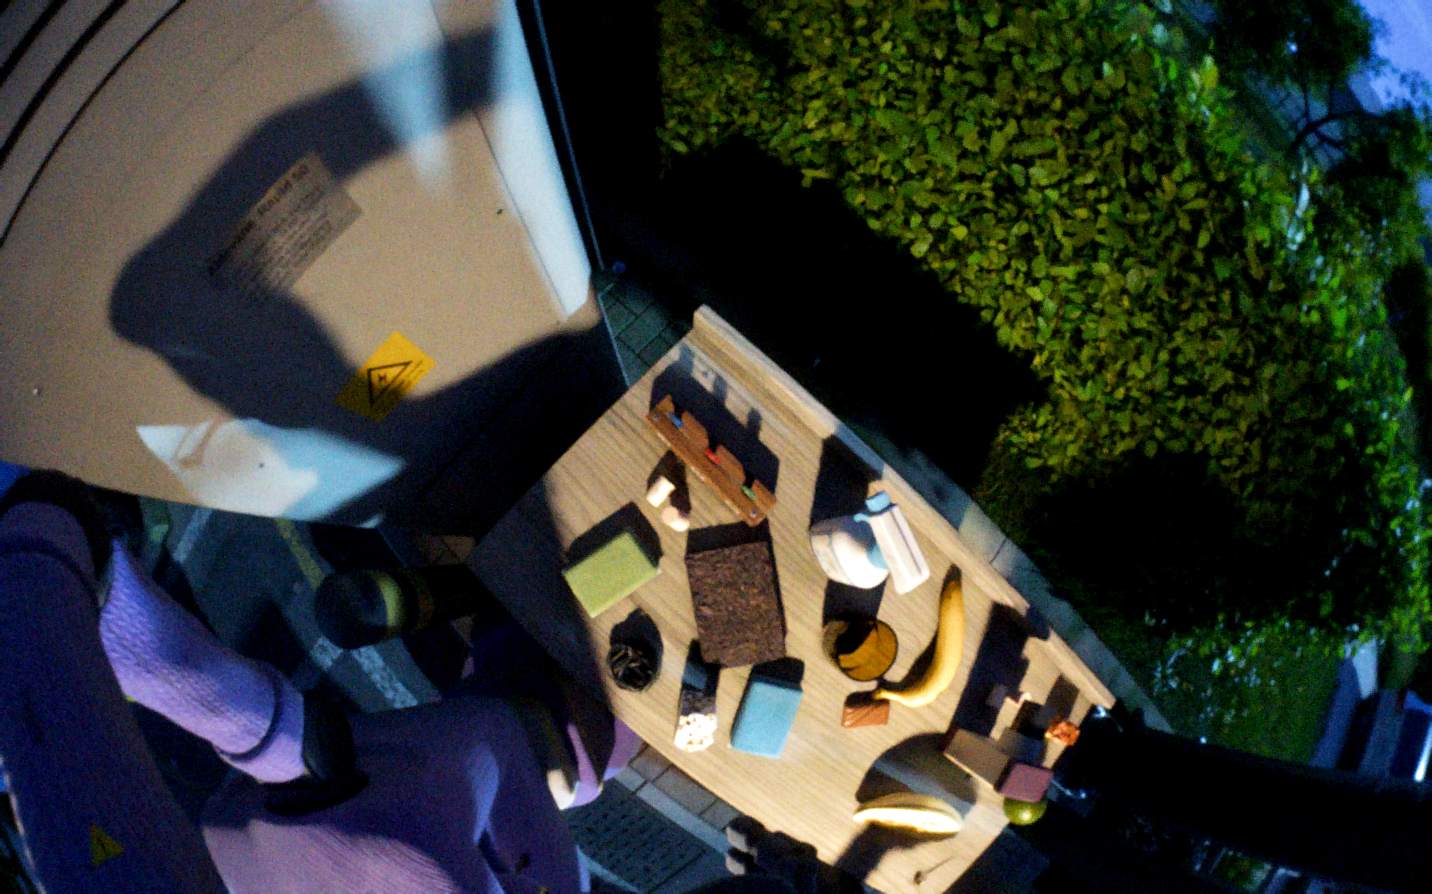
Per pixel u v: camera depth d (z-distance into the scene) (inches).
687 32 43.48
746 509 21.74
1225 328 23.91
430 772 12.48
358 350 15.85
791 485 23.47
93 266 4.21
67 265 3.39
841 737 20.24
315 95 7.63
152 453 8.58
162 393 8.19
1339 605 16.96
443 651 49.40
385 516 25.74
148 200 5.01
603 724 40.30
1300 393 18.38
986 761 16.22
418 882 8.33
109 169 3.47
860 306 58.97
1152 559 44.14
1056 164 28.74
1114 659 48.48
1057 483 53.98
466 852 10.33
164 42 2.89
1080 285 33.57
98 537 3.84
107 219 4.06
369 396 18.11
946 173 35.86
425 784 11.59
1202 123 19.22
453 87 11.16
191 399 9.45
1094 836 26.07
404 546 52.40
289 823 7.47
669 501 22.97
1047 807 35.22
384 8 7.22
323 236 11.13
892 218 43.55
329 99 8.08
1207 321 25.19
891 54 31.65
